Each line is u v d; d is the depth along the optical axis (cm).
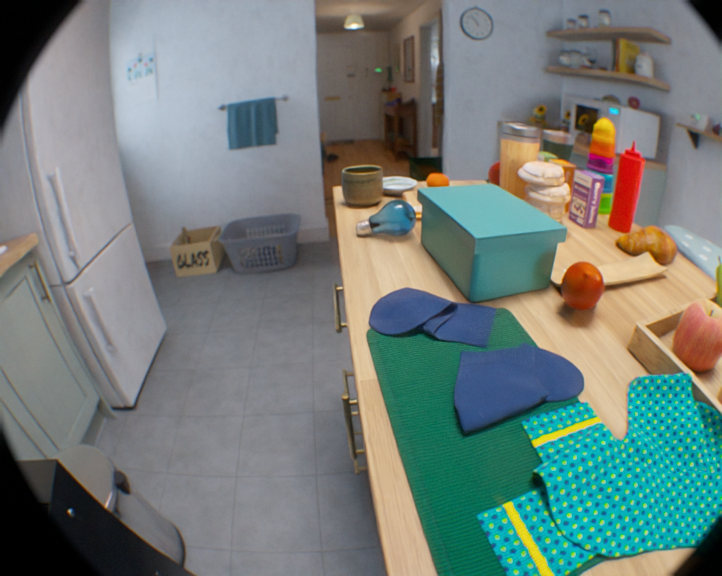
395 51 567.6
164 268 249.7
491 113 250.0
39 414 74.0
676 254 55.3
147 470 105.7
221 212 255.9
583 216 63.9
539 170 56.8
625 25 152.6
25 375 71.8
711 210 129.2
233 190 249.6
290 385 152.4
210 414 135.1
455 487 22.8
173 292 219.2
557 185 57.2
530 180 58.1
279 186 254.8
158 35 178.2
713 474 17.4
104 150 115.8
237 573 77.8
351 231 62.9
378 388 32.2
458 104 243.8
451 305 41.2
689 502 16.8
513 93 243.5
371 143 670.1
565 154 81.0
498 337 37.3
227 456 117.9
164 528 75.1
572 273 37.6
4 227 77.6
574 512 19.0
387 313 40.9
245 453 120.0
